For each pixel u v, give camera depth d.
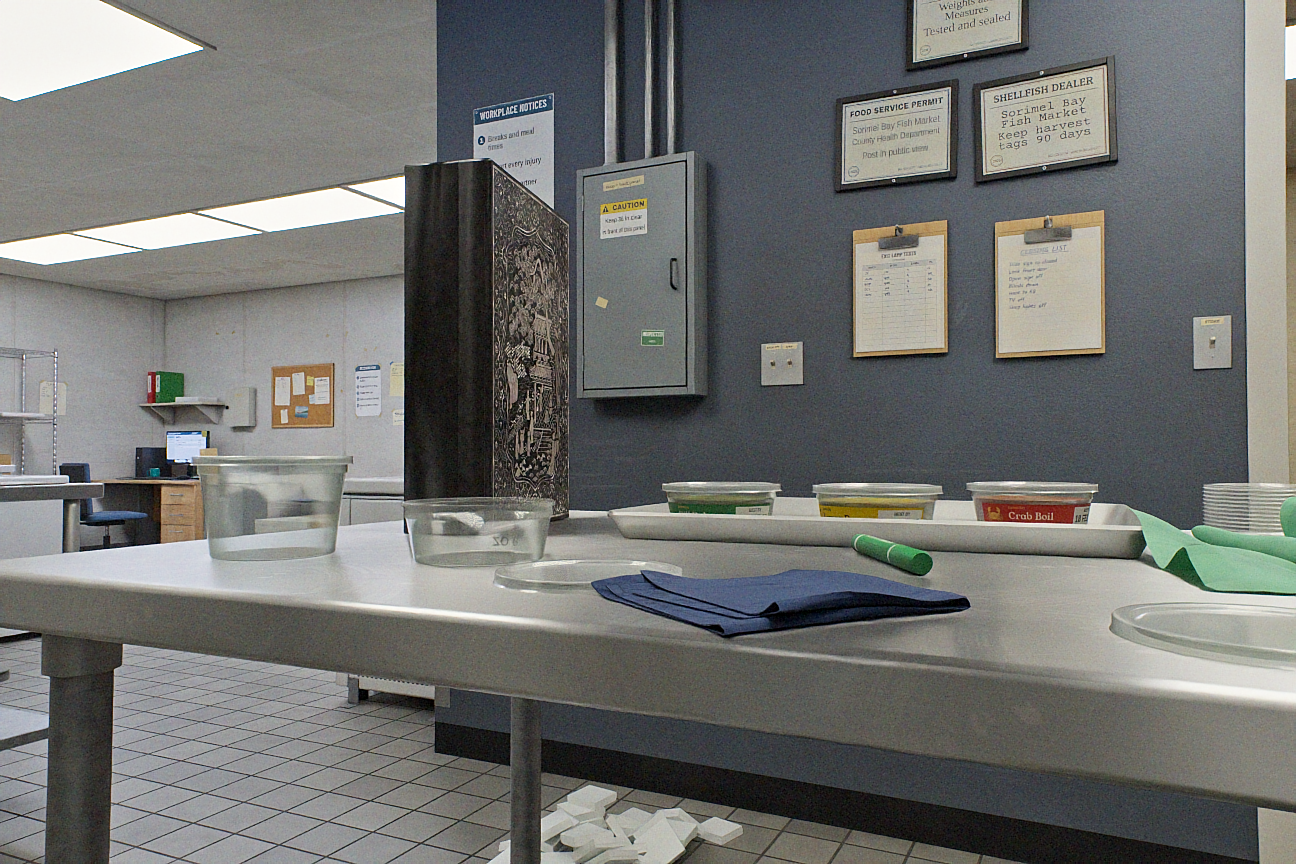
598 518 1.122
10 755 2.965
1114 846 2.076
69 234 6.217
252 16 3.155
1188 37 2.043
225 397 8.375
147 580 0.582
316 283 8.010
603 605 0.478
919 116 2.290
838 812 2.354
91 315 8.264
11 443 7.661
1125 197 2.090
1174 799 2.027
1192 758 0.317
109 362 8.404
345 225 5.992
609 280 2.578
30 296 7.809
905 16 2.319
